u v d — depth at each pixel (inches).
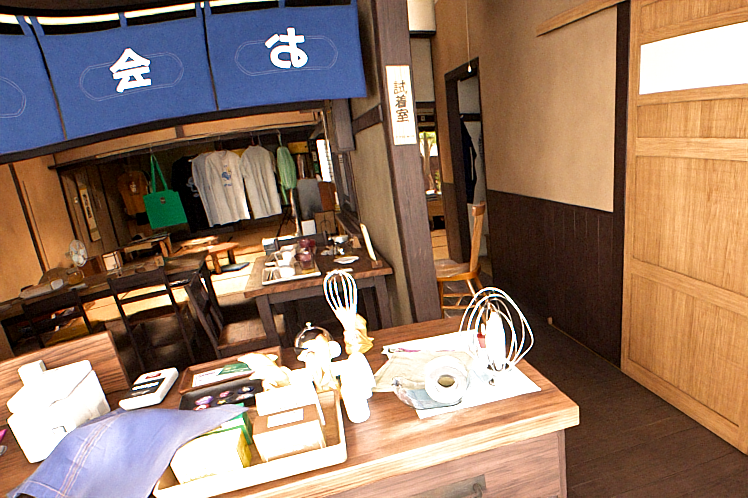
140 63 53.14
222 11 98.20
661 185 89.66
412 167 79.14
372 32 71.19
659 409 104.52
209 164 167.22
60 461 22.40
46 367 30.03
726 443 93.25
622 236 106.69
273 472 24.06
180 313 122.19
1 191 148.81
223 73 60.11
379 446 27.33
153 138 222.05
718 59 69.62
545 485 33.82
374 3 65.05
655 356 106.89
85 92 50.78
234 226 378.53
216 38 57.22
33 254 173.99
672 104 80.84
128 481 22.66
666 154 85.47
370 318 137.62
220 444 23.62
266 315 91.93
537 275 151.82
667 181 87.92
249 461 25.23
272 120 251.51
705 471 85.44
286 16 60.63
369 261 100.46
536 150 130.70
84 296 113.04
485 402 31.82
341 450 25.34
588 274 124.30
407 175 79.36
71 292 101.46
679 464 87.18
